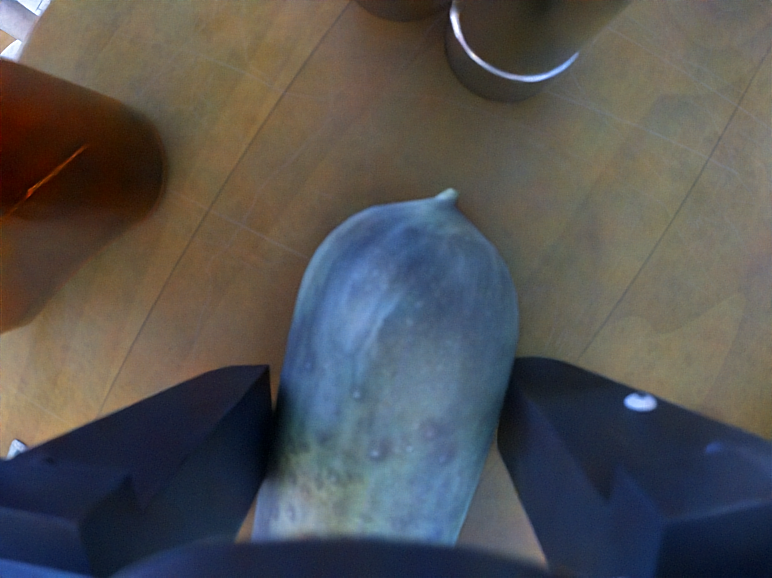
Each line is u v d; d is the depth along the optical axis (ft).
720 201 0.431
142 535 0.182
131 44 0.448
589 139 0.434
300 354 0.346
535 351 0.463
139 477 0.218
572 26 0.248
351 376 0.311
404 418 0.308
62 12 0.447
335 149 0.451
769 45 0.405
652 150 0.431
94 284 0.483
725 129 0.421
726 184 0.429
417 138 0.445
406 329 0.298
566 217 0.445
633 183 0.436
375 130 0.446
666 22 0.412
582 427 0.257
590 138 0.434
